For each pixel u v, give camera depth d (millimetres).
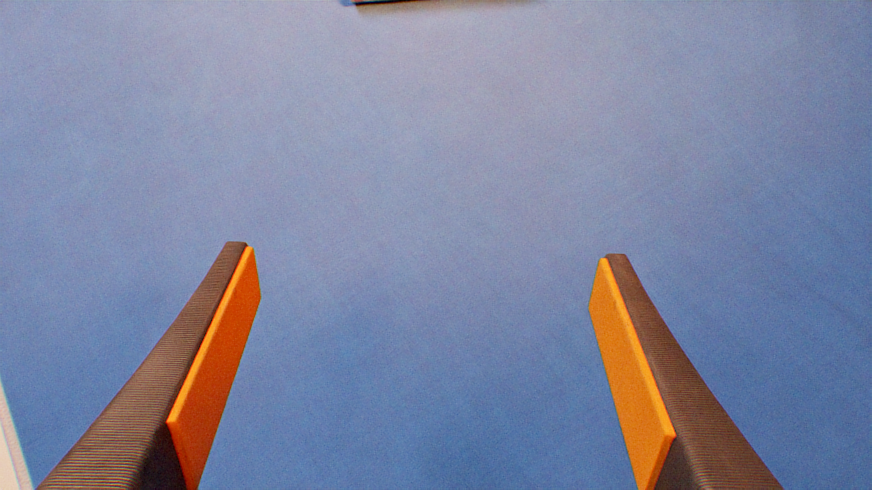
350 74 300
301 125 292
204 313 93
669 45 292
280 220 274
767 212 258
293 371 249
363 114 291
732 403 232
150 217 279
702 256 253
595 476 226
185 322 91
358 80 299
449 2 312
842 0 294
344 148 285
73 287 270
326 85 299
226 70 307
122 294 267
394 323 253
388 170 279
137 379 81
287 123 293
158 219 279
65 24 325
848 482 219
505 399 238
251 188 281
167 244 274
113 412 77
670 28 296
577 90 287
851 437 225
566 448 230
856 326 239
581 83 288
